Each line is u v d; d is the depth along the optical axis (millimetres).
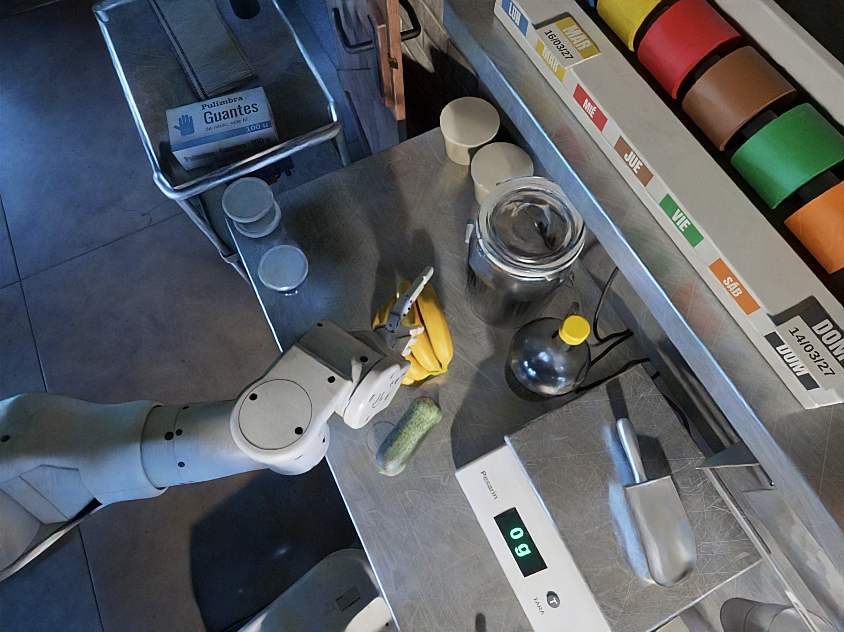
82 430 427
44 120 2198
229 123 1052
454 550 751
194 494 1635
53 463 404
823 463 296
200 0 1261
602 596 630
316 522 1598
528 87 401
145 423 439
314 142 1034
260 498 1627
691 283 338
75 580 1552
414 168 997
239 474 1654
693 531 655
